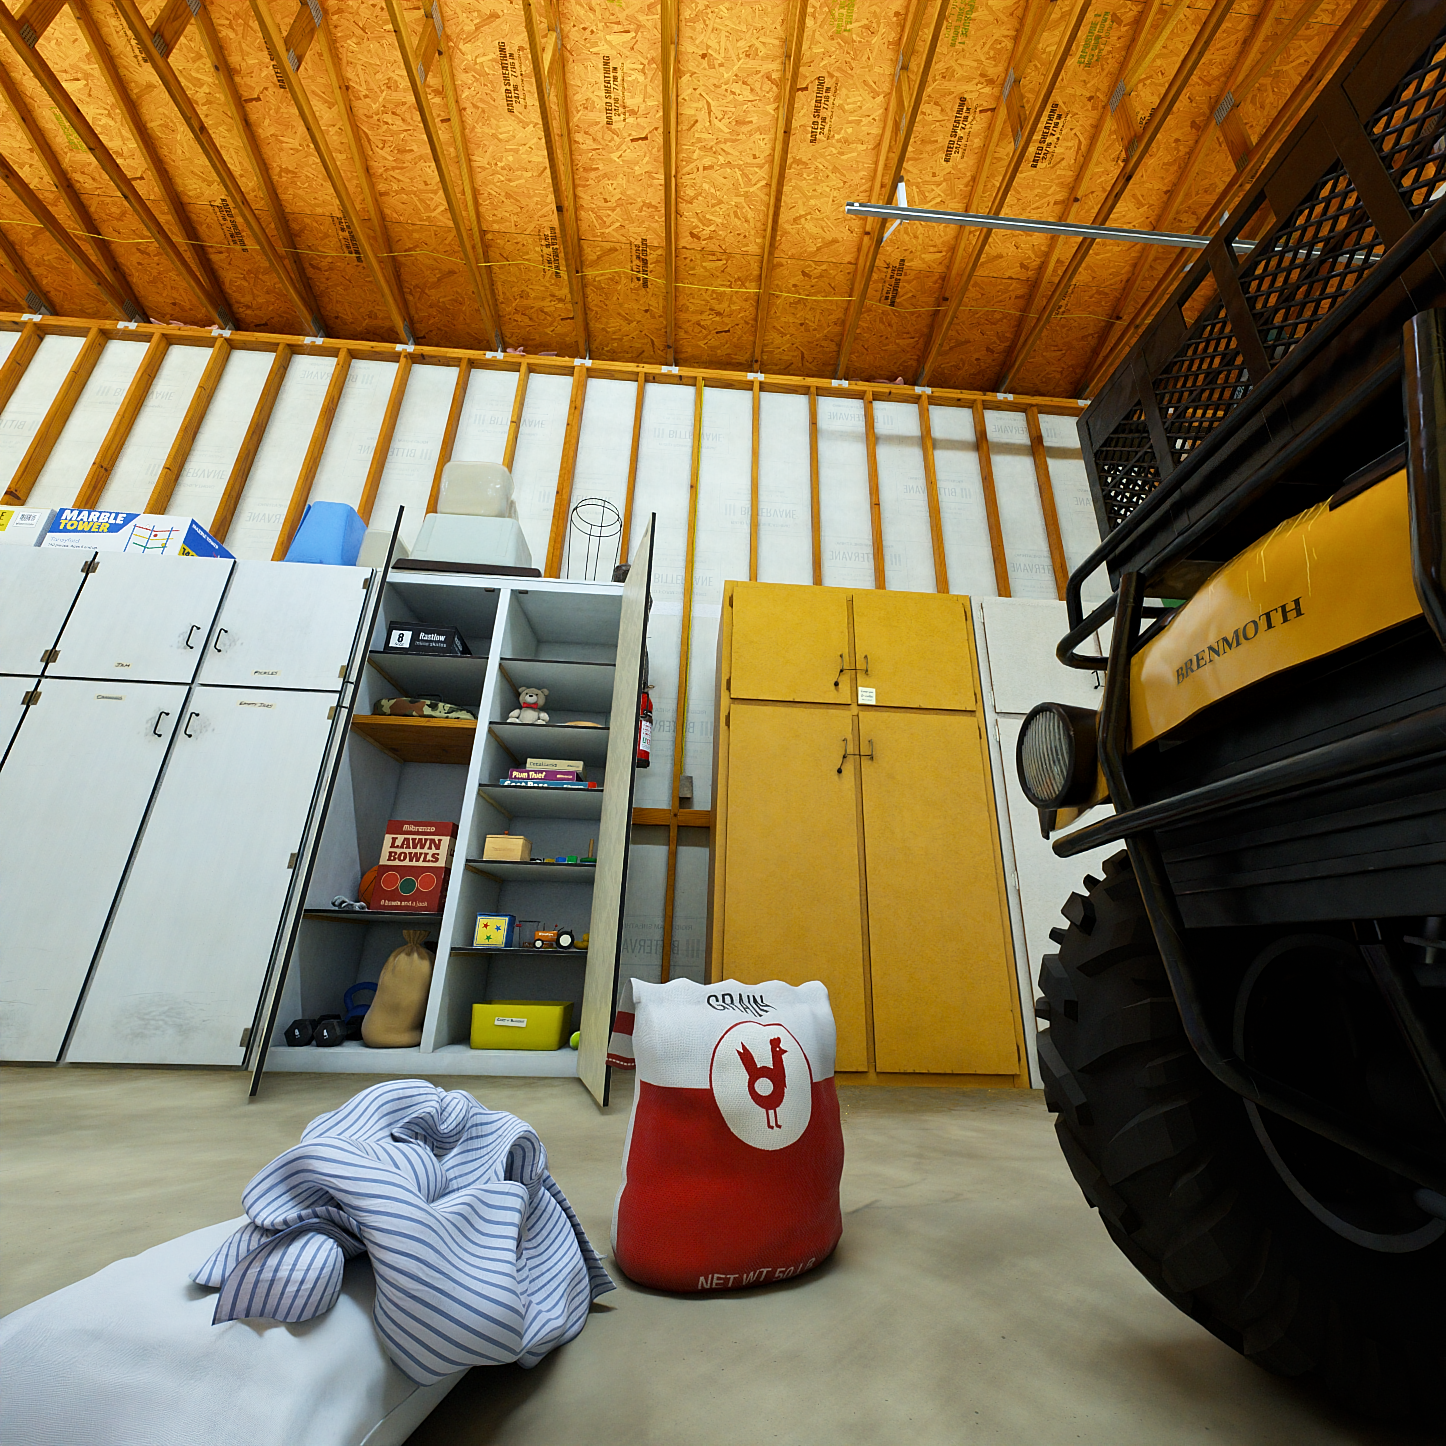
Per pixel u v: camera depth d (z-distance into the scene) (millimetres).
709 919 2804
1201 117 3546
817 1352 735
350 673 2804
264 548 3811
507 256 4069
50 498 3827
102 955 2315
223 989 2304
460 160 3634
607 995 1935
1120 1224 708
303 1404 469
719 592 3926
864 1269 936
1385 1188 686
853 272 4129
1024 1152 1545
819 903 2496
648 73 3420
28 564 2834
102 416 4061
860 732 2762
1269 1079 502
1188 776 593
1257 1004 764
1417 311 454
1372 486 420
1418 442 379
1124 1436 618
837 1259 965
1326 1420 648
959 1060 2334
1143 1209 692
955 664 2914
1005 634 2989
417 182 3782
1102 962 763
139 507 3849
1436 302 442
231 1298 507
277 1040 2373
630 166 3721
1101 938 771
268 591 2871
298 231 3972
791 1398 657
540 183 3783
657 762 3516
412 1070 2275
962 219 3242
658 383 4490
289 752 2622
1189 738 956
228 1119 1626
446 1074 2276
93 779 2530
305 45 3114
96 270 3974
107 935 2358
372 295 4244
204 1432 458
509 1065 2302
